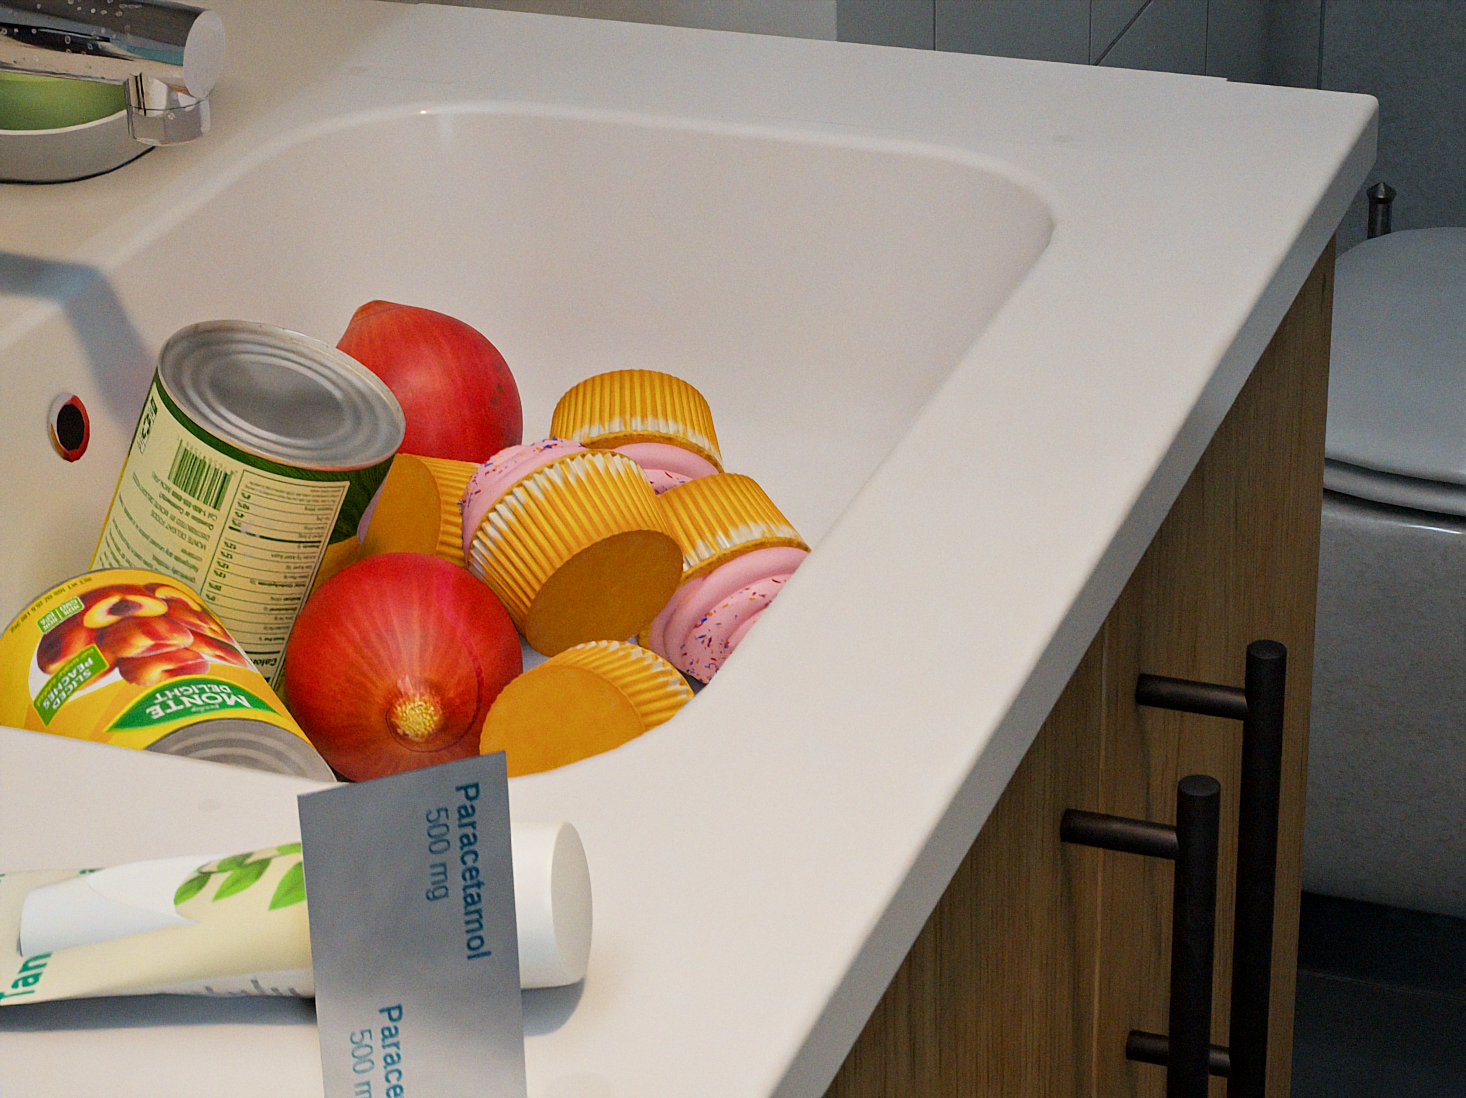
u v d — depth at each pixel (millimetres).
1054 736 965
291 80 1291
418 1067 677
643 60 1302
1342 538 1994
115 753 849
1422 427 1980
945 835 824
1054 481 971
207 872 754
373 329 1190
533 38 1328
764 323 1245
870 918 777
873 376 1233
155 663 972
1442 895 2142
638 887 788
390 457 1048
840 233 1230
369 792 647
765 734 849
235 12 1365
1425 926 2340
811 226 1233
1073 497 962
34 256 1141
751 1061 727
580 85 1278
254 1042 738
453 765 652
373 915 658
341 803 646
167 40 1020
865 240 1227
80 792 833
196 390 1038
